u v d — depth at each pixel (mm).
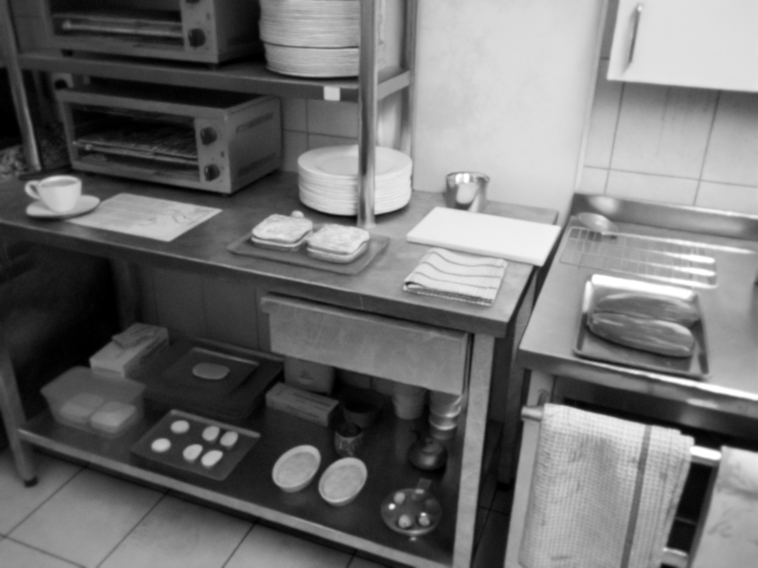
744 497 999
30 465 2012
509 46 1611
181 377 2111
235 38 1615
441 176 1805
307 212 1664
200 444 1893
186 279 2276
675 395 1062
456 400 1886
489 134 1713
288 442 1911
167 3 1832
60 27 1737
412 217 1649
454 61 1671
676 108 1537
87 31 1802
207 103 1666
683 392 1056
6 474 2086
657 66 1412
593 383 1144
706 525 1030
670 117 1549
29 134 1839
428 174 1815
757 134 1500
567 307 1256
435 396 1887
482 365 1291
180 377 2111
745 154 1525
